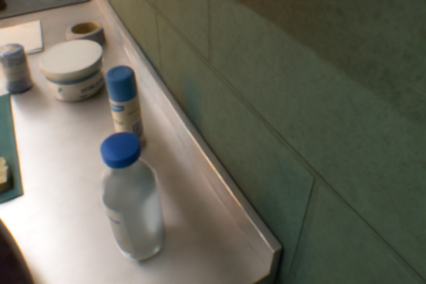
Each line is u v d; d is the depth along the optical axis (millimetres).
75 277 433
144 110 743
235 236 501
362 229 288
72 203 536
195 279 443
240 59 411
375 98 244
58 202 535
